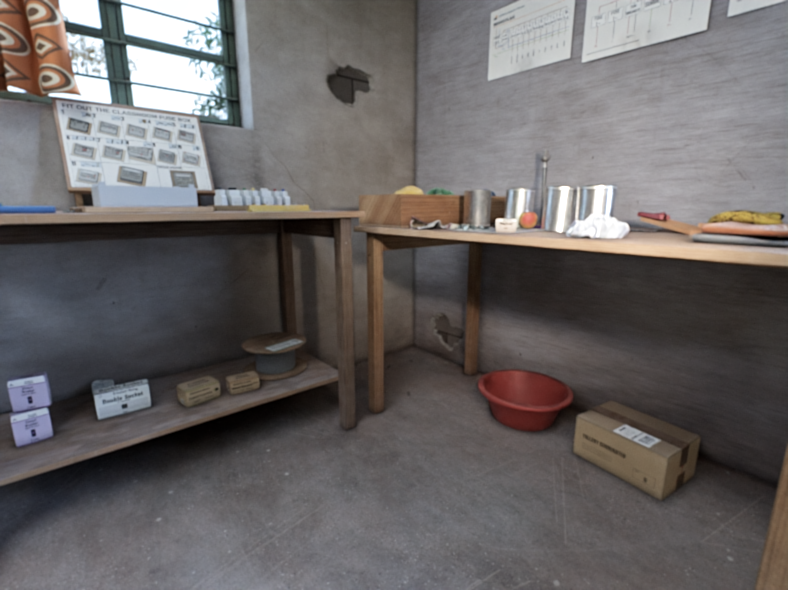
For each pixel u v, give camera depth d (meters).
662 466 1.223
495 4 1.841
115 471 1.380
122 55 1.538
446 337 2.390
